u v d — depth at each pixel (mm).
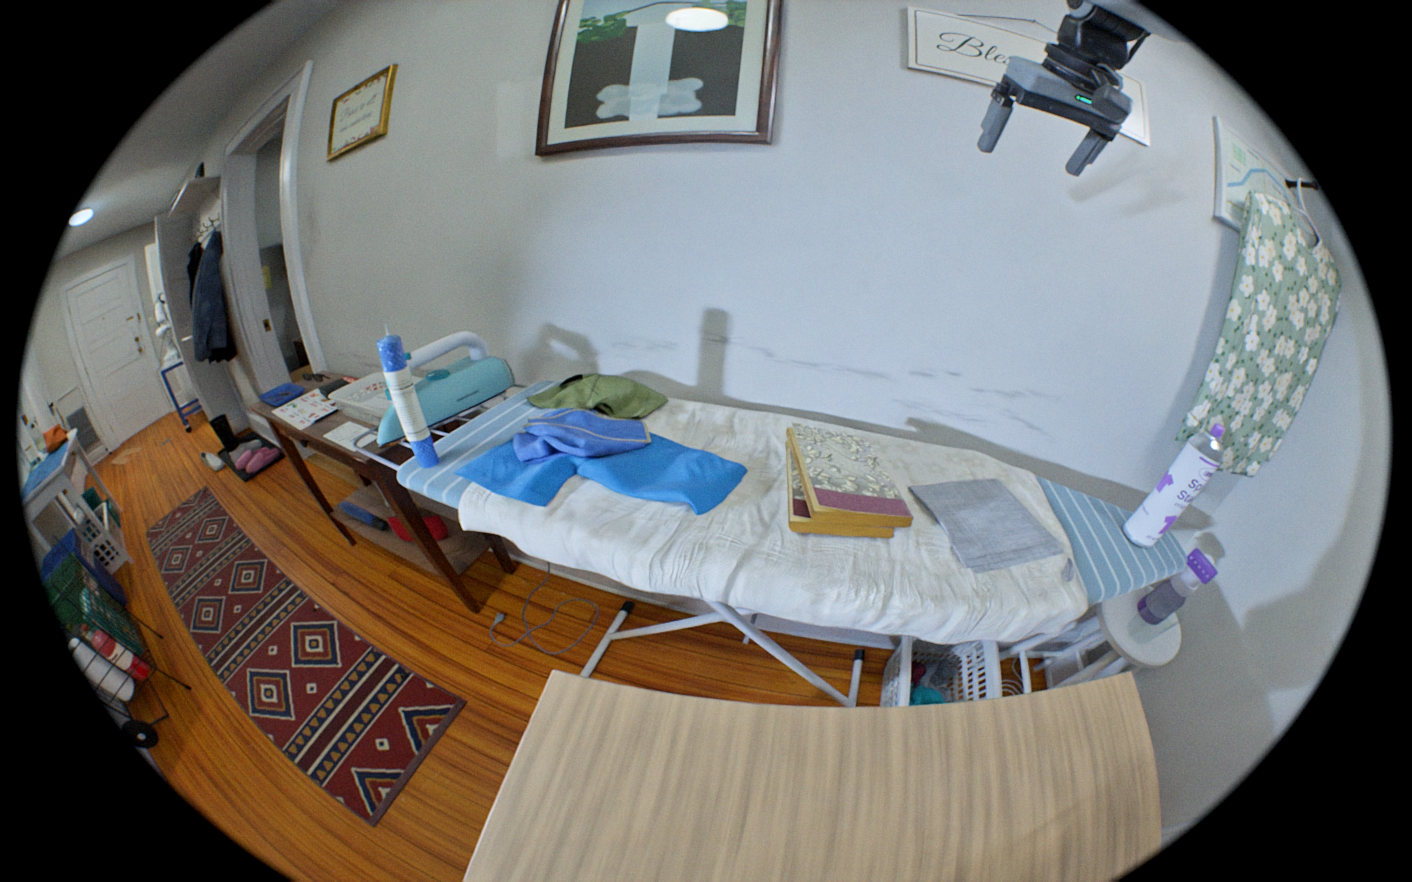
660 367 728
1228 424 354
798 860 124
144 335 1409
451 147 535
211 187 678
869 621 330
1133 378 463
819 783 190
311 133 522
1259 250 176
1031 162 342
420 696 769
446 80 428
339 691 685
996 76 262
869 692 924
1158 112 163
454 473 459
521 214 606
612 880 103
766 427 608
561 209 587
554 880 95
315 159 581
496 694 844
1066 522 424
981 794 152
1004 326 510
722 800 179
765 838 145
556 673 273
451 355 855
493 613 1106
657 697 263
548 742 212
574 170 536
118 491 906
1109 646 683
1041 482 512
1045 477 626
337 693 676
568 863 113
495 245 657
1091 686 222
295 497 1407
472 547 1109
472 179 576
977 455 563
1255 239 167
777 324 623
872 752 212
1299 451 241
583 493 445
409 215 651
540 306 715
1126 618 509
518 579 1252
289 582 981
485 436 542
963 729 218
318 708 600
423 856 286
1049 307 465
